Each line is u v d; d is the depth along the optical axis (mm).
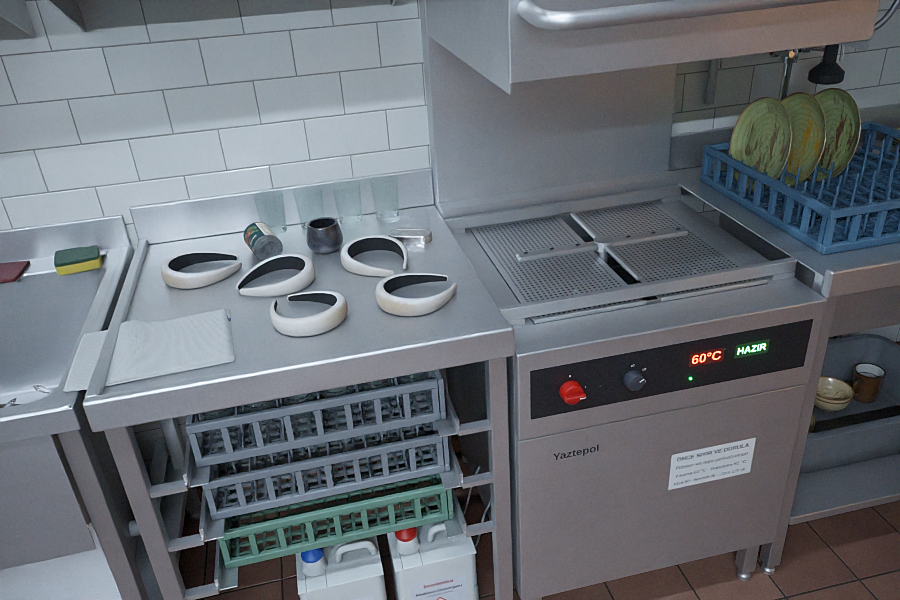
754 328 1479
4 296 1730
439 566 1721
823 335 1568
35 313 1763
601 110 1904
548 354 1390
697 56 1212
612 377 1451
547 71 1165
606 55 1175
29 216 1757
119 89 1675
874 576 1899
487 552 2032
